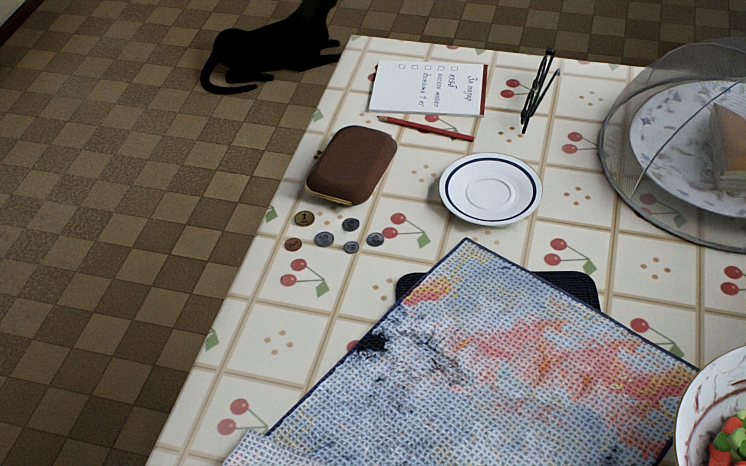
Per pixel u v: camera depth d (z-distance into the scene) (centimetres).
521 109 98.6
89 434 156.8
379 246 85.3
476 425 70.3
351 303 80.6
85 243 190.0
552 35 234.0
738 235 83.6
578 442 68.8
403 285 81.3
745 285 79.4
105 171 206.1
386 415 71.5
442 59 106.0
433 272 81.8
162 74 231.8
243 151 208.3
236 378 75.5
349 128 93.4
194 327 172.3
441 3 248.0
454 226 86.6
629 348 74.9
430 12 245.1
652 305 78.4
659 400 71.3
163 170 205.2
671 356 74.2
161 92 226.3
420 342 76.3
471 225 86.5
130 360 167.6
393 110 99.0
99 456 153.6
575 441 68.8
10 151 213.2
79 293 180.1
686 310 77.8
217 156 207.5
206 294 178.0
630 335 75.9
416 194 90.0
